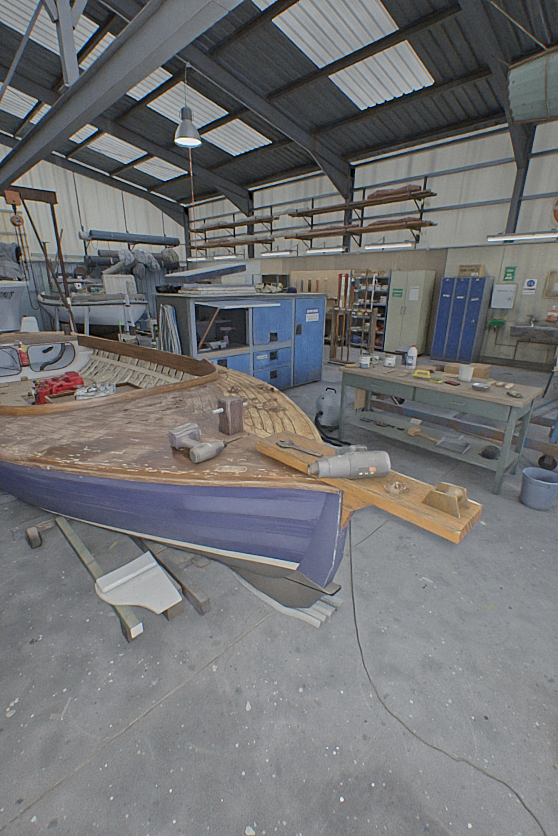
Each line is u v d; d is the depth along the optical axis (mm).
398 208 9045
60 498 1683
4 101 9197
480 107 6888
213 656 1740
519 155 6785
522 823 1209
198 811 1230
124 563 2310
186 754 1378
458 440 3501
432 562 2340
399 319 8881
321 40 5902
